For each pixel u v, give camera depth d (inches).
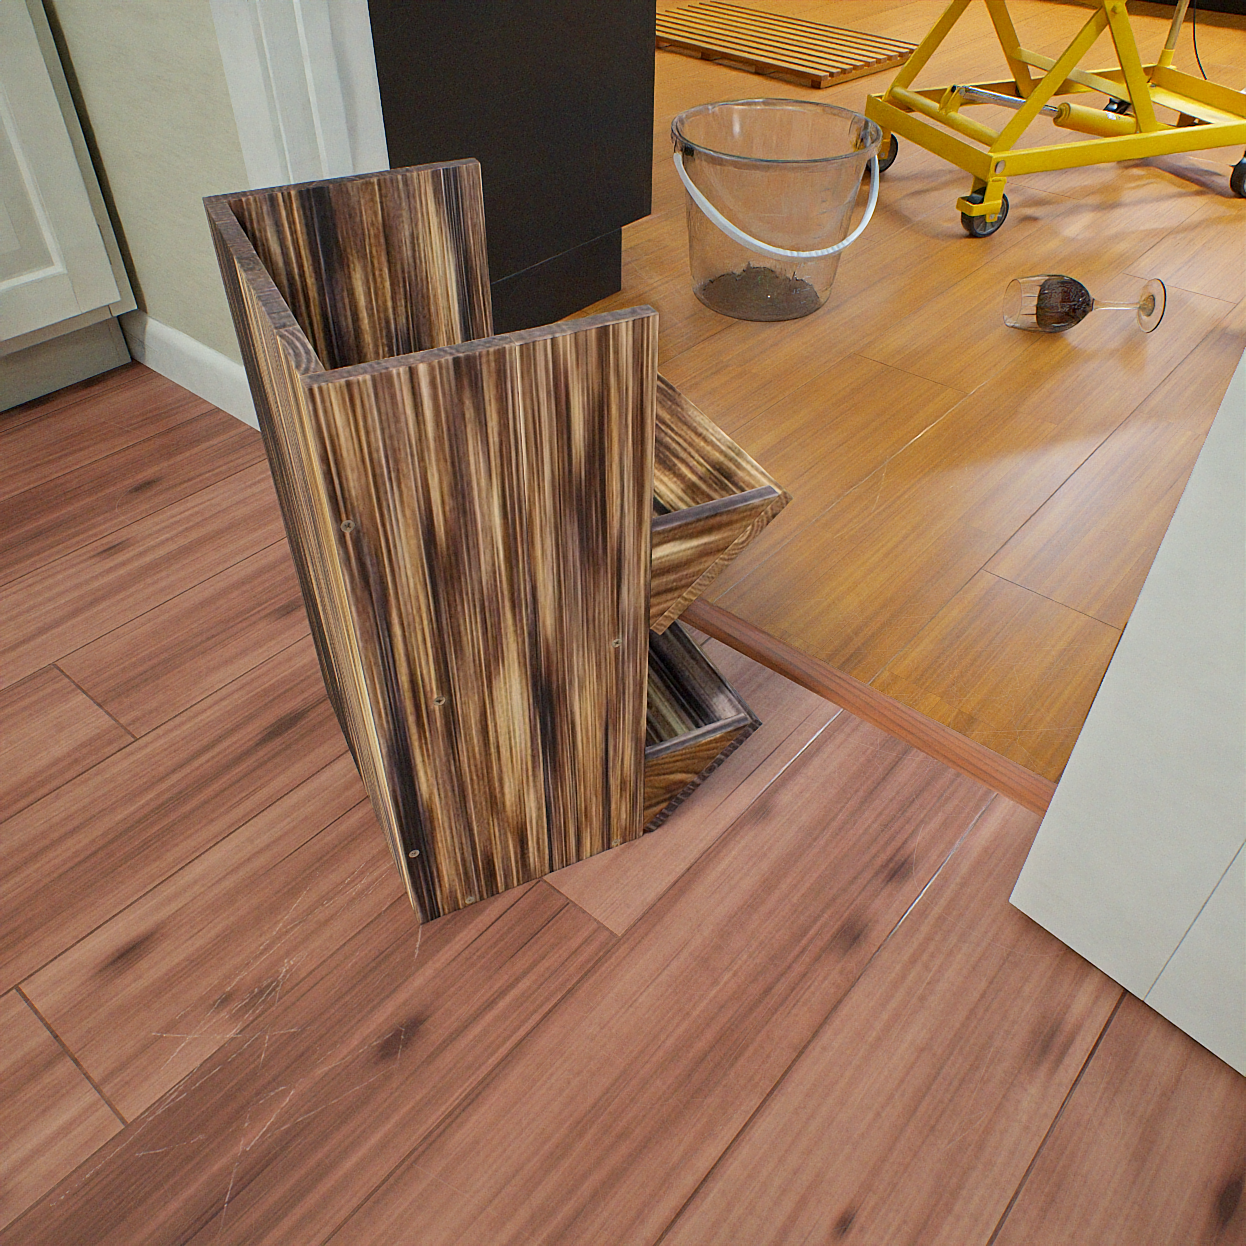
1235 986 27.90
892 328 64.89
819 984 31.54
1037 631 43.66
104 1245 26.11
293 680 41.24
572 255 63.79
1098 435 55.46
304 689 40.86
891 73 110.10
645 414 24.86
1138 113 74.83
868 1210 26.81
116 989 31.30
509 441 23.59
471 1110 28.66
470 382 22.25
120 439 54.65
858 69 107.69
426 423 22.37
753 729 34.77
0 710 39.93
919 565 46.98
